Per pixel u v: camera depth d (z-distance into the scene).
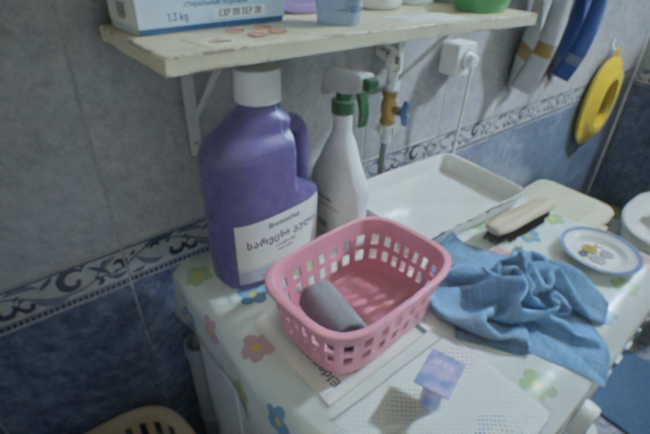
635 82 1.834
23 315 0.583
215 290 0.573
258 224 0.525
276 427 0.455
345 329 0.451
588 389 0.464
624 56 1.656
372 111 0.854
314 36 0.442
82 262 0.607
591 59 1.450
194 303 0.572
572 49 1.181
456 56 0.882
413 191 0.811
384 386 0.454
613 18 1.421
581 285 0.578
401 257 0.567
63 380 0.673
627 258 0.639
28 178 0.511
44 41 0.459
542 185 1.543
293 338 0.482
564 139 1.619
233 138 0.474
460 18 0.595
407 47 0.834
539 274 0.557
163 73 0.362
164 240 0.679
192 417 0.931
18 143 0.487
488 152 1.255
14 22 0.433
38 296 0.585
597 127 1.654
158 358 0.786
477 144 1.192
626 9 1.462
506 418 0.424
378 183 0.796
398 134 0.942
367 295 0.565
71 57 0.483
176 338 0.792
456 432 0.411
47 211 0.543
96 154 0.552
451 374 0.427
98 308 0.657
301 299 0.504
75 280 0.611
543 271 0.554
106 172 0.572
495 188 0.814
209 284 0.583
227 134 0.478
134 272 0.670
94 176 0.563
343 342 0.400
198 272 0.602
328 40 0.450
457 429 0.416
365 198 0.617
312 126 0.770
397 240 0.565
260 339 0.506
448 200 0.787
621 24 1.491
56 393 0.675
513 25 0.662
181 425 0.768
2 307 0.559
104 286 0.647
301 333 0.451
